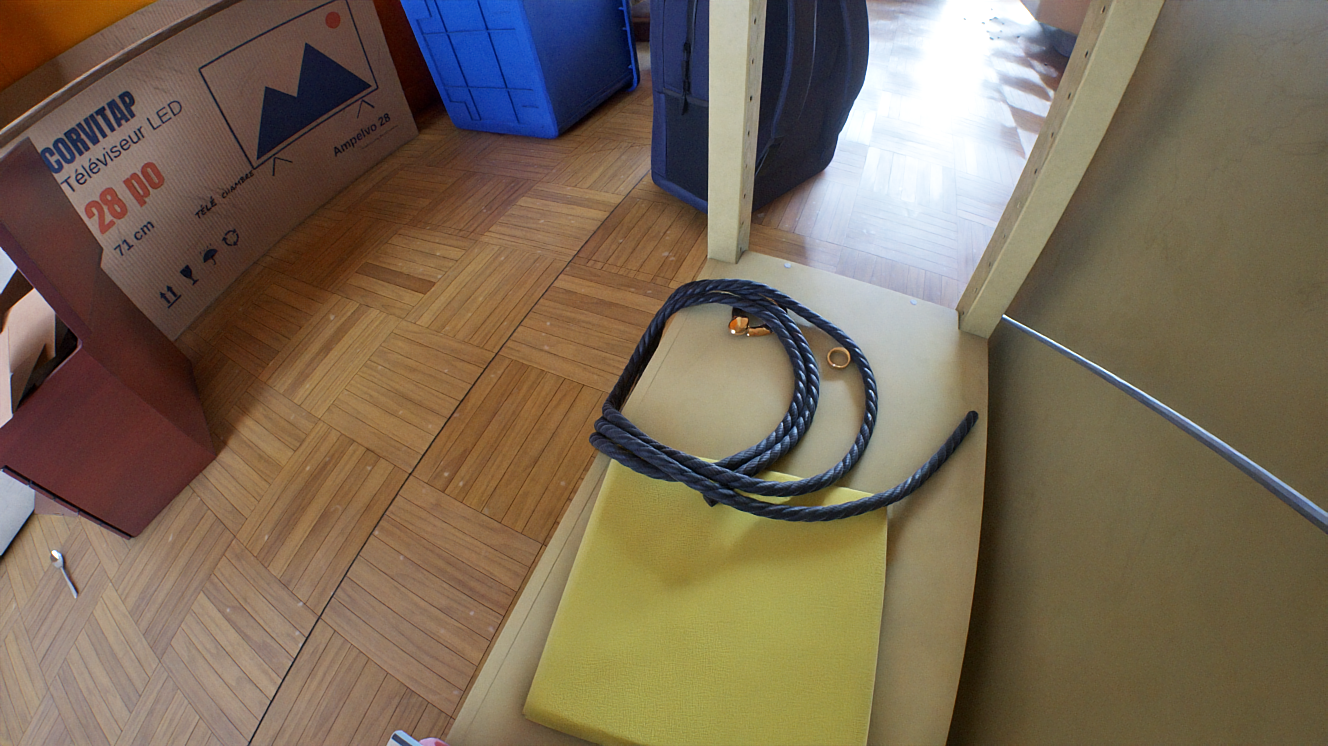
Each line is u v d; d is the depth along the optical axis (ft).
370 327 2.028
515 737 0.802
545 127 2.928
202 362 1.940
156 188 1.692
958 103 3.502
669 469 1.036
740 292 1.446
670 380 1.318
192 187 1.887
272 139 2.237
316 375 1.865
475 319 2.029
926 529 1.047
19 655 0.933
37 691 0.876
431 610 1.308
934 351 1.364
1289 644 0.282
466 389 1.806
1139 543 0.605
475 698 0.843
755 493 1.027
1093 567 0.700
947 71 4.028
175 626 1.168
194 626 1.181
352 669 1.177
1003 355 1.442
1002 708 0.773
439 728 1.102
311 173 2.584
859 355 1.316
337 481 1.562
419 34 2.553
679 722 0.795
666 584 0.960
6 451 0.808
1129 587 0.590
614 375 1.833
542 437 1.677
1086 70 0.743
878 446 1.183
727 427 1.228
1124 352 0.802
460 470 1.599
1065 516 0.847
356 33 2.423
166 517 1.422
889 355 1.357
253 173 2.210
